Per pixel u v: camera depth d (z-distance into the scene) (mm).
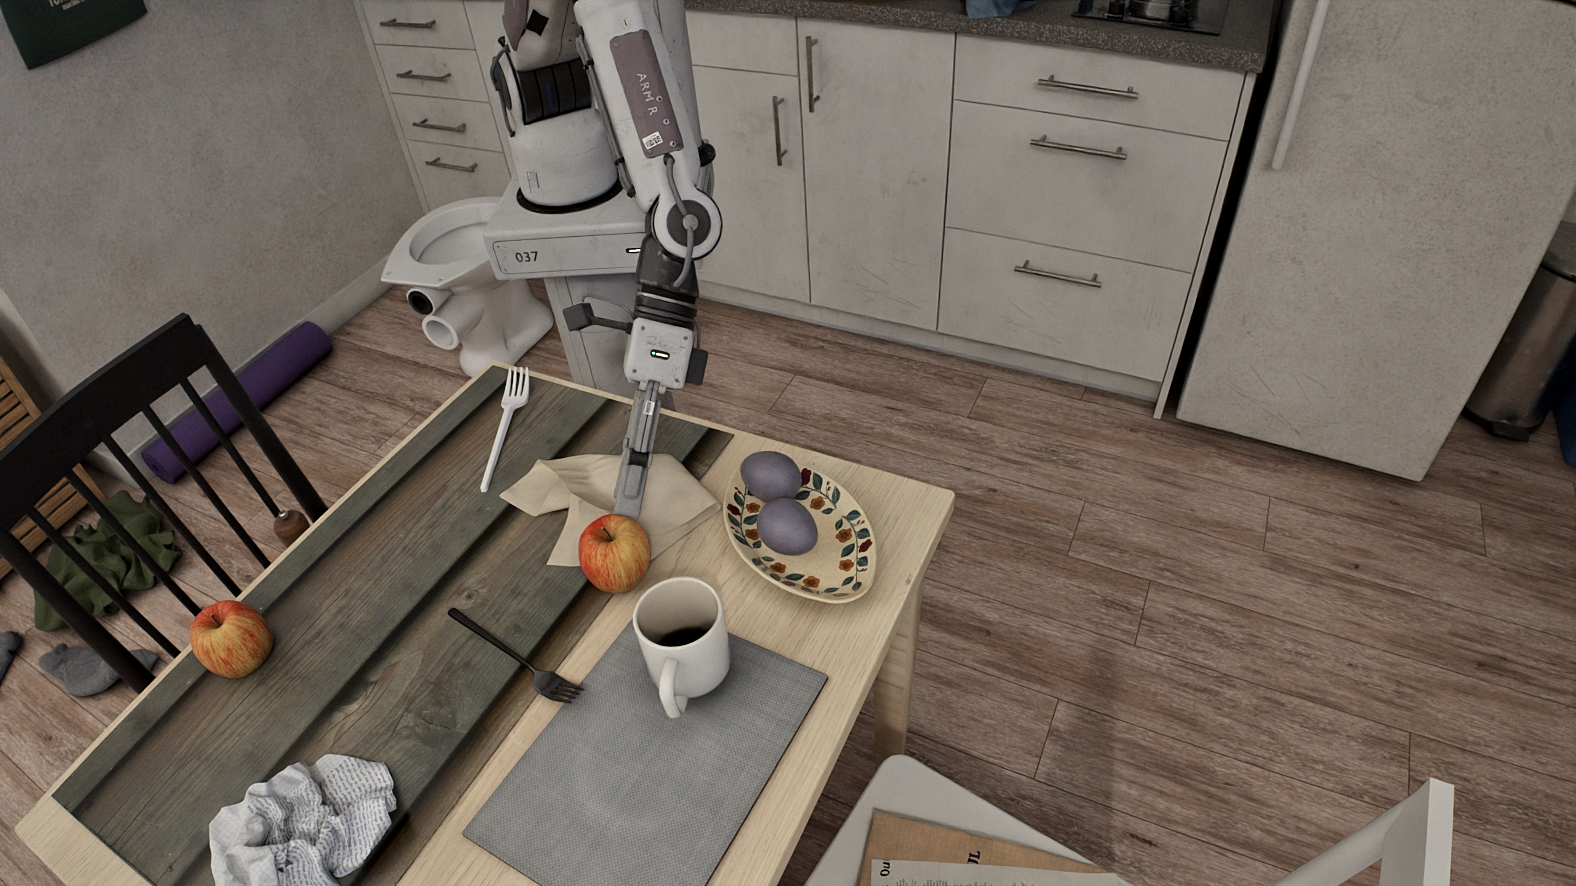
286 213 2425
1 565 1967
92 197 1914
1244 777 1494
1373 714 1555
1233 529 1896
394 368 2519
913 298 2253
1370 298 1688
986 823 1017
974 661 1703
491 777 787
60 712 1723
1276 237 1700
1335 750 1512
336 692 858
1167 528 1911
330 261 2613
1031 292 2089
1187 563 1839
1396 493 1938
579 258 1244
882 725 1310
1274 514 1919
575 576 947
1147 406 2200
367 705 845
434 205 2845
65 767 1627
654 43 798
